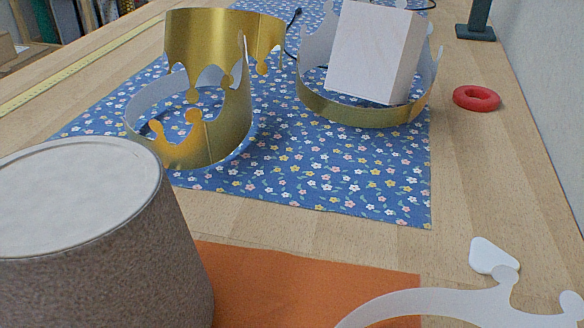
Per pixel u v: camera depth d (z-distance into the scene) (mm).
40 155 268
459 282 336
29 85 627
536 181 443
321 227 386
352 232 381
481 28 800
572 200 429
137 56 721
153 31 828
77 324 213
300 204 410
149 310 236
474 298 292
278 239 374
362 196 420
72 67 683
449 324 305
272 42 539
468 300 295
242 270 343
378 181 440
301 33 519
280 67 565
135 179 247
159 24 863
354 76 482
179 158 441
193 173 450
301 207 408
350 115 492
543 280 338
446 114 561
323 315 310
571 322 243
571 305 242
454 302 299
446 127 533
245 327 297
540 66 584
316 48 561
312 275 340
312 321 306
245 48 523
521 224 390
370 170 456
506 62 710
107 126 528
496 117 555
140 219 221
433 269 347
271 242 371
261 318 304
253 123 536
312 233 380
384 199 417
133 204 225
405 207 407
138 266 224
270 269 340
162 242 239
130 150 271
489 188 434
